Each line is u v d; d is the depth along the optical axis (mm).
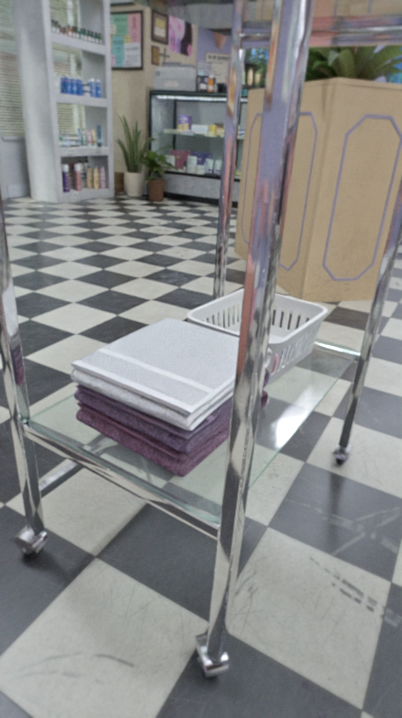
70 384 1361
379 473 1080
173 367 628
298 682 659
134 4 4387
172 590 778
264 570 824
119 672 657
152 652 685
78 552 835
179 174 4693
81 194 4441
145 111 4738
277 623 736
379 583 814
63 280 2227
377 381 1489
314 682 660
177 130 4683
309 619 746
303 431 1215
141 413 591
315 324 881
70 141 4210
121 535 875
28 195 4520
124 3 4413
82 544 851
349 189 1946
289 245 2204
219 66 5334
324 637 720
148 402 572
